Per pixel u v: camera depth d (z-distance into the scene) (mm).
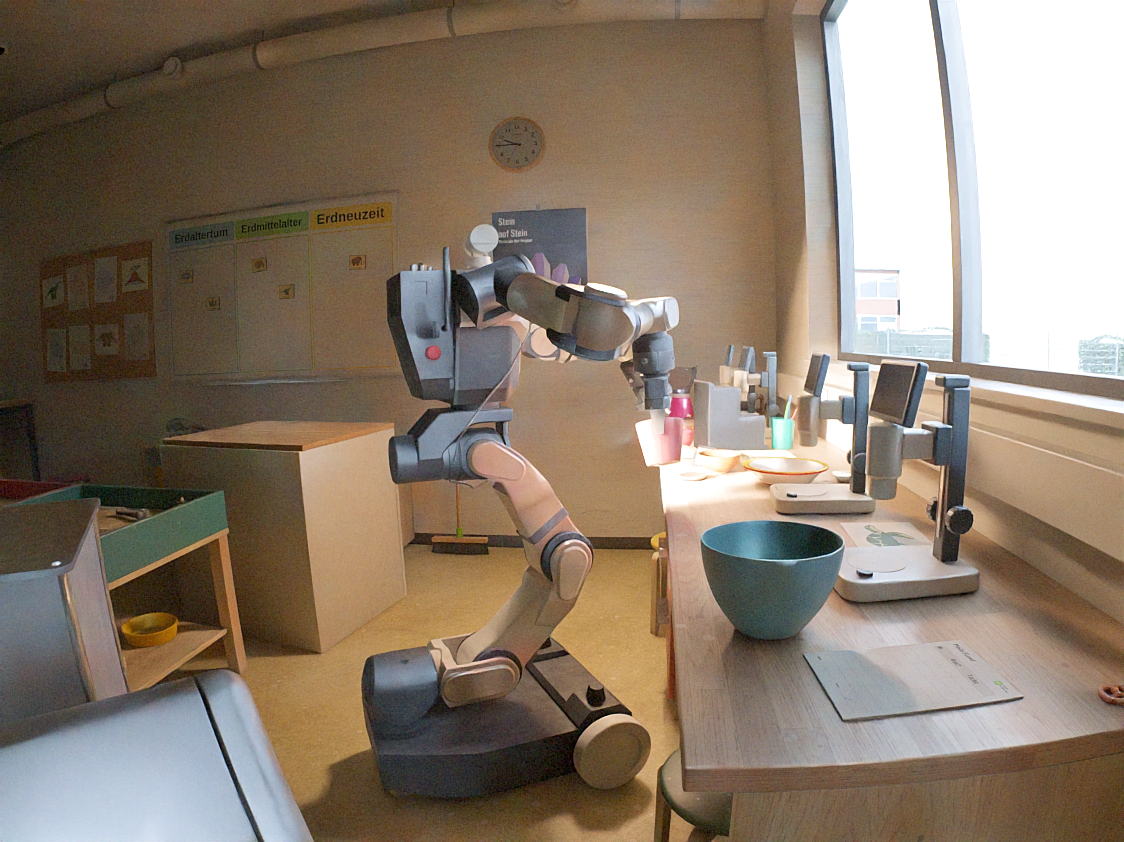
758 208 3186
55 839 339
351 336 3532
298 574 2268
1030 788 497
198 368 3692
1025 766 495
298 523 2235
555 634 2477
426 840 1341
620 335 1165
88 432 3905
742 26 3062
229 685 487
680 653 760
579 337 1165
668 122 3187
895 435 879
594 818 1421
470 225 3391
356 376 3558
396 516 2808
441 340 1440
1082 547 803
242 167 3519
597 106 3223
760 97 3105
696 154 3191
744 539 890
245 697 491
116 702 431
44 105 3604
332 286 3511
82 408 3889
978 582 895
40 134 3696
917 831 517
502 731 1536
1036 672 615
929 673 647
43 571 640
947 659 671
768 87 3035
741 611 759
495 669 1575
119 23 2808
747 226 3205
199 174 3561
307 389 3632
